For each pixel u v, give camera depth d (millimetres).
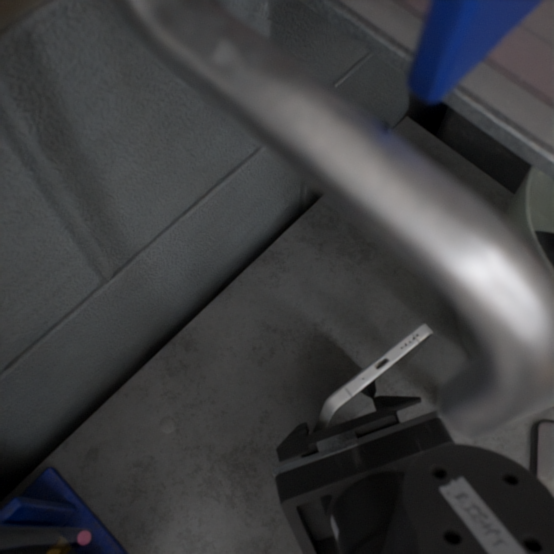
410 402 343
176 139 343
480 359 117
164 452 462
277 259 530
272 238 592
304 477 322
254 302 513
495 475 232
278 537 440
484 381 115
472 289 95
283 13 342
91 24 241
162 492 450
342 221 547
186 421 472
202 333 501
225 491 452
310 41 388
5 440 431
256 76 106
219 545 437
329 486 315
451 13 114
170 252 435
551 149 256
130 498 448
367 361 494
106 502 447
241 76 107
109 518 442
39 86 241
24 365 381
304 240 538
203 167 390
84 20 237
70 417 497
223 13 113
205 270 511
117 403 476
